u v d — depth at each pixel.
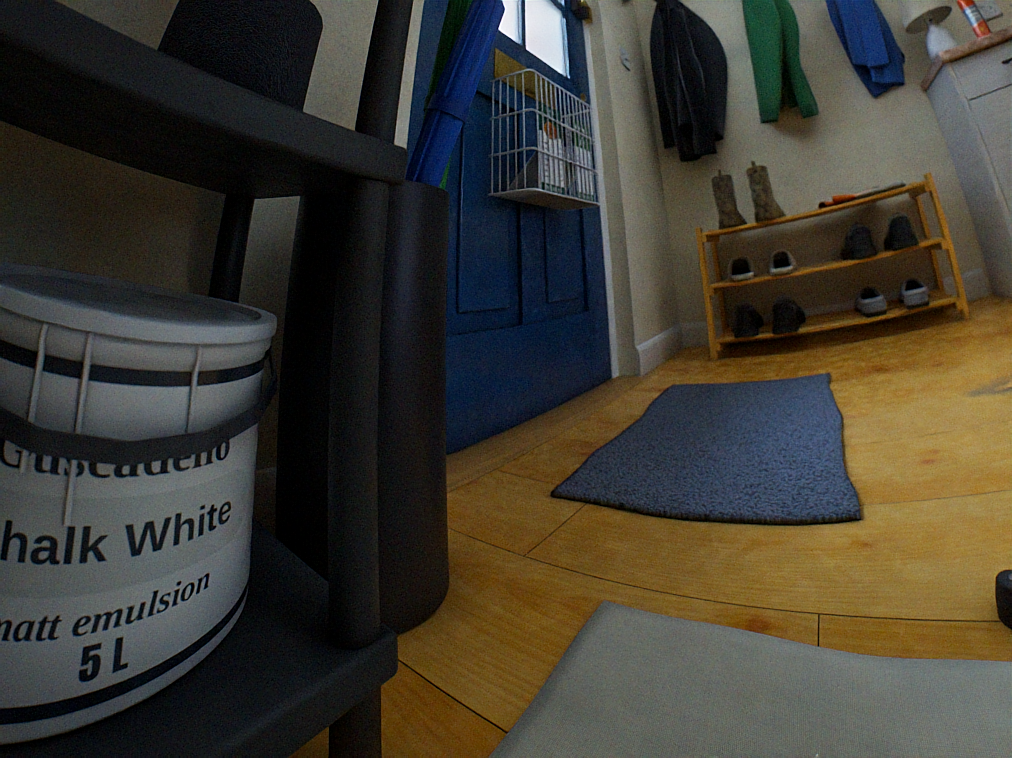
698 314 1.422
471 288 0.758
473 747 0.087
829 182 1.396
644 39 2.163
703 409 0.689
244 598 0.117
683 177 1.733
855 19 1.476
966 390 0.423
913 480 0.273
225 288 0.326
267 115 0.220
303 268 0.343
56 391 0.102
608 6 1.885
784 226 1.415
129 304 0.186
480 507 0.384
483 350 0.708
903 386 0.535
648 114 1.893
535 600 0.215
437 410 0.317
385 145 0.289
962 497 0.215
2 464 0.074
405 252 0.369
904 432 0.382
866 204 1.281
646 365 1.080
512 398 0.709
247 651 0.089
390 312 0.331
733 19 1.938
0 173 0.219
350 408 0.191
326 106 0.573
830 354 0.881
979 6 1.290
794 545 0.238
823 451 0.399
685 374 0.997
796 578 0.195
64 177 0.268
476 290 0.766
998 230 0.846
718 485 0.383
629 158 1.518
